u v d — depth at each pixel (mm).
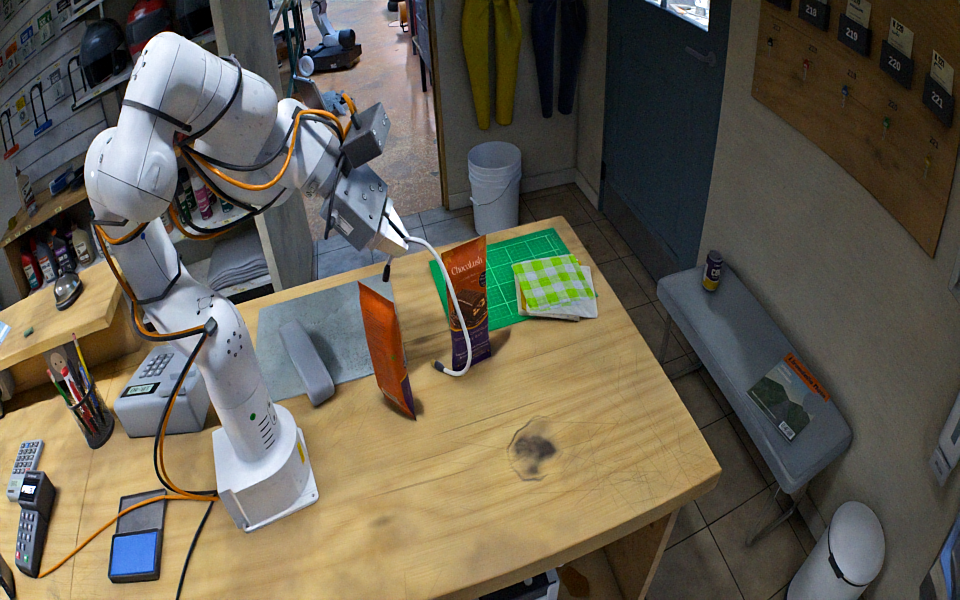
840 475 1313
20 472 665
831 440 1227
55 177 2081
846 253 1210
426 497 696
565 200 3060
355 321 955
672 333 2231
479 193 2685
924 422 918
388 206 715
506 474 715
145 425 759
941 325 838
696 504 1640
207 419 806
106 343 897
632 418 762
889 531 1056
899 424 1030
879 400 1119
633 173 2489
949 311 801
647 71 2154
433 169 3439
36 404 826
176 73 406
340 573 619
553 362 856
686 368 2050
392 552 640
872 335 1135
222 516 675
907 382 993
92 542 616
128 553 599
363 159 614
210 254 2696
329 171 629
